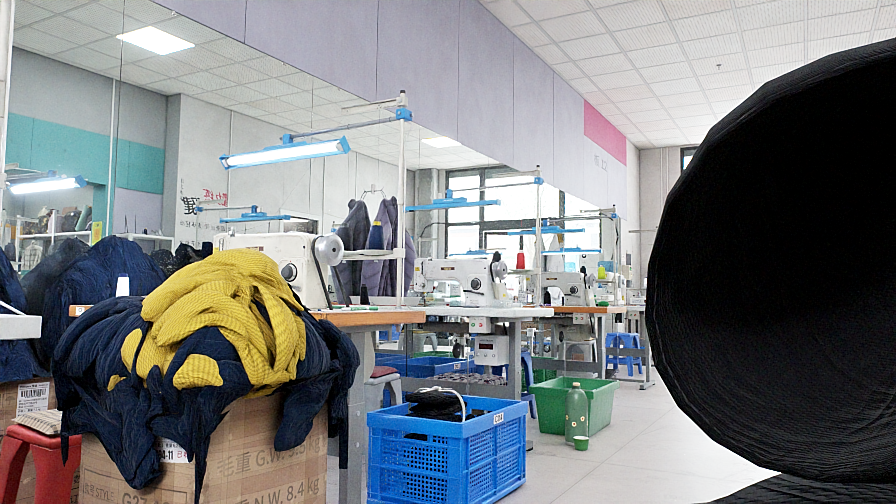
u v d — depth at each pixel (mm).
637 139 11135
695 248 174
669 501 2577
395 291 4375
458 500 2270
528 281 4890
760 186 188
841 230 186
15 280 2164
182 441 1167
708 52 7216
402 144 2258
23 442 1736
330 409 1465
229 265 1368
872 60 135
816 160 196
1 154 1202
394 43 4763
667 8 6148
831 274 184
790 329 181
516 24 6554
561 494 2649
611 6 6116
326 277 2133
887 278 174
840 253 184
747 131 157
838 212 188
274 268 1400
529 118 7090
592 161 9175
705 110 9397
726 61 7477
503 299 3375
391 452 2422
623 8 6162
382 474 2519
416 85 5022
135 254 2657
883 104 197
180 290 1272
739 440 151
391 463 2419
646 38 6856
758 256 187
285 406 1332
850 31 6607
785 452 144
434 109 5260
